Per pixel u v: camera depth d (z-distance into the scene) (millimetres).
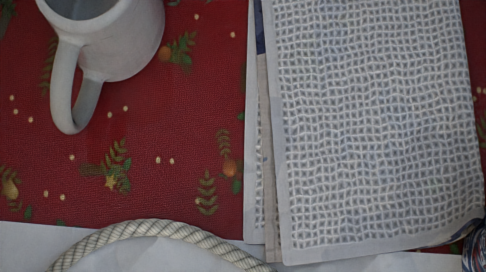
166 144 526
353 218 496
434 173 500
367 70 519
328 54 523
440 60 516
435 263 497
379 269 498
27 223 517
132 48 497
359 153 506
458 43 515
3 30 552
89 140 529
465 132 501
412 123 509
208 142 524
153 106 533
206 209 514
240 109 529
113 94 536
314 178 503
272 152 512
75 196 520
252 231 504
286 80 520
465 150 498
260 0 538
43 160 527
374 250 490
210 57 539
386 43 523
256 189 510
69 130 478
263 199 507
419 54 520
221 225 511
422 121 509
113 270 506
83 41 460
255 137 518
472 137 499
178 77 537
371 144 507
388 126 509
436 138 506
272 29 529
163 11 533
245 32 542
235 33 542
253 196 509
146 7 481
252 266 493
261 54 528
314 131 511
